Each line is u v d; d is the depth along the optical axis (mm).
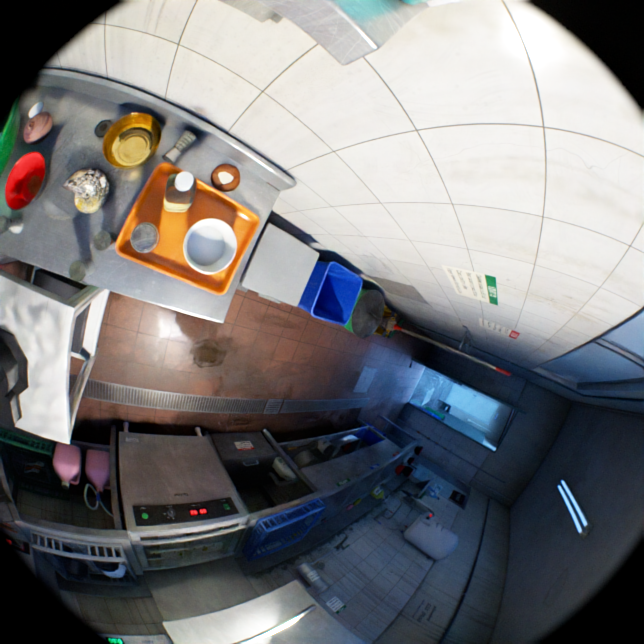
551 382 1720
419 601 768
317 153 412
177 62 146
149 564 516
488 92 118
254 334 1540
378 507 2039
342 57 60
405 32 85
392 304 2179
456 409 7351
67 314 310
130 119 235
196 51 131
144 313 1000
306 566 998
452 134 221
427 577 1044
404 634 437
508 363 2172
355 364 2503
